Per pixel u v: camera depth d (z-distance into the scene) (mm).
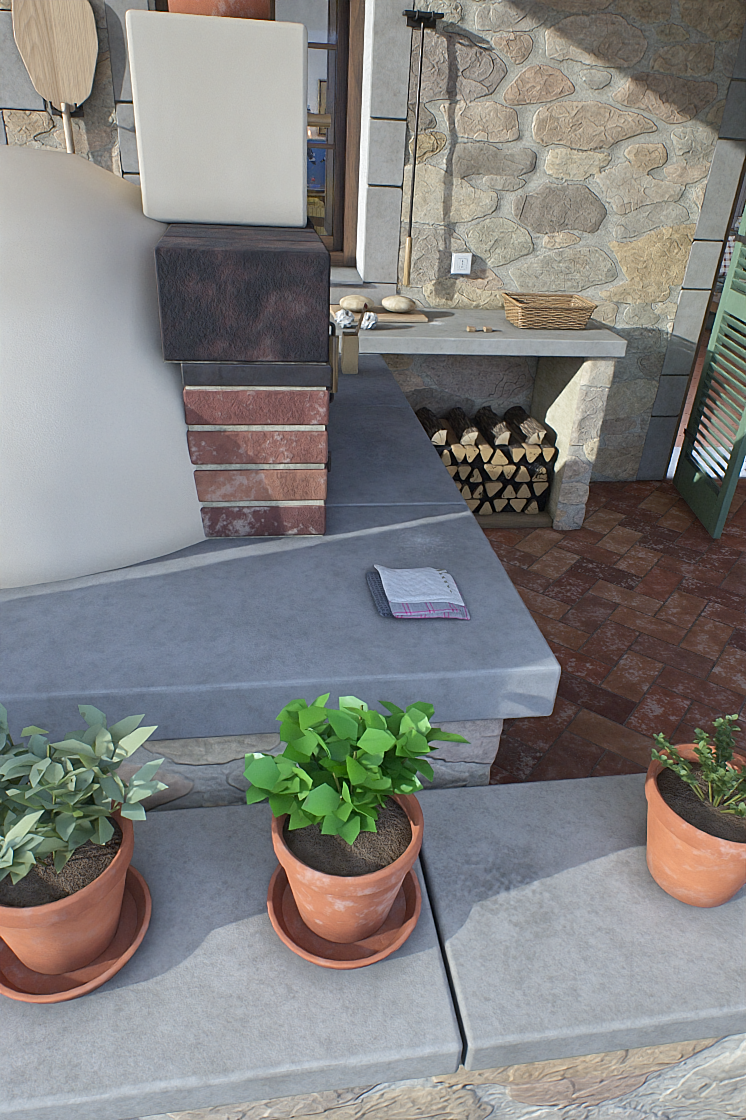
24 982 822
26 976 828
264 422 1222
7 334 1062
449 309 3542
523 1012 831
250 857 987
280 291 1126
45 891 775
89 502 1146
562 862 1007
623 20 3101
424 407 3717
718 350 3721
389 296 3503
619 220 3493
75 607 1110
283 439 1241
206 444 1225
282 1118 848
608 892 970
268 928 901
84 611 1103
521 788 1117
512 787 1118
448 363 3703
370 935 888
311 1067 773
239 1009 817
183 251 1079
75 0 2779
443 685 1029
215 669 1003
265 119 1254
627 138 3325
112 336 1134
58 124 2991
